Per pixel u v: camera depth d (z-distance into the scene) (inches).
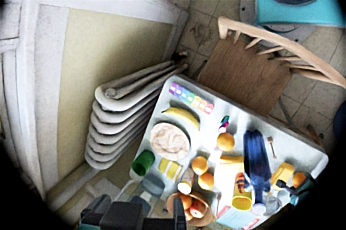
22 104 14.66
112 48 26.39
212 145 25.21
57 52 16.77
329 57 38.61
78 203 26.45
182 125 26.43
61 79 19.76
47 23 14.24
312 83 41.78
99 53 24.15
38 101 17.06
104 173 34.91
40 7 12.90
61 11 14.99
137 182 30.34
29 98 14.56
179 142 27.19
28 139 16.36
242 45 30.85
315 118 43.17
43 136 19.82
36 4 11.46
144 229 5.14
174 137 27.33
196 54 52.71
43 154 21.02
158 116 27.82
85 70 23.09
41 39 14.41
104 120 24.64
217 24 48.24
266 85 30.78
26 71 13.21
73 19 17.44
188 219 26.73
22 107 14.83
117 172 36.39
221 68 33.34
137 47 33.49
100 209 6.84
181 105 25.66
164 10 34.73
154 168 31.12
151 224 5.44
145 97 31.23
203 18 49.35
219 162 24.41
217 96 23.43
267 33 14.77
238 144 23.56
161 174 30.82
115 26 24.52
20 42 12.29
